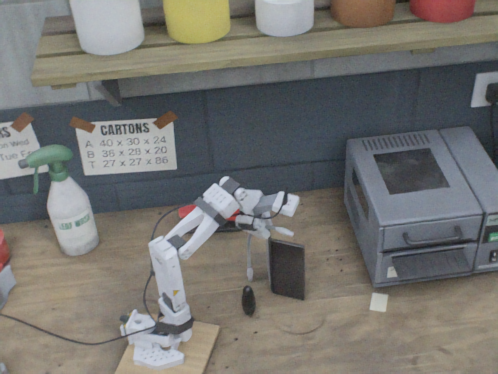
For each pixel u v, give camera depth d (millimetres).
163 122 1480
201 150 1543
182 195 1621
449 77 1493
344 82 1471
